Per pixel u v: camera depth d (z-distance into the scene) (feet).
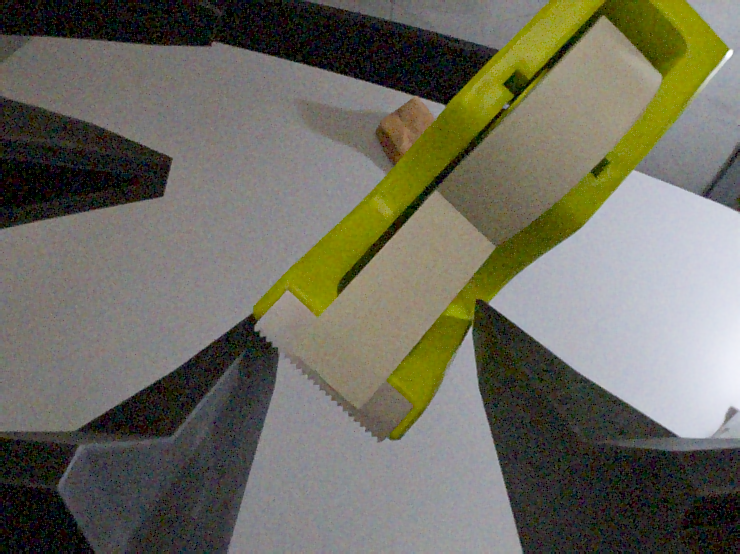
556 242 0.388
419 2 2.503
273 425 1.470
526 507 0.306
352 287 0.349
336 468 1.408
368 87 2.265
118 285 1.713
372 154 2.039
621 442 0.220
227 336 0.343
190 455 0.259
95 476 0.180
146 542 0.217
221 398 0.294
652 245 1.819
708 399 1.506
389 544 1.303
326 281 0.356
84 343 1.596
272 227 1.844
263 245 1.802
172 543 0.242
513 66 0.359
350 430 1.465
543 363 0.307
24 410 1.472
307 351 0.339
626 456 0.198
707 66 0.362
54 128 0.253
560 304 1.685
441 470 1.406
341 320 0.344
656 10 0.359
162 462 0.230
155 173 0.296
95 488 0.179
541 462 0.282
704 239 1.839
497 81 0.360
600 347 1.603
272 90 2.254
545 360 0.311
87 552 0.175
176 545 0.246
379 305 0.352
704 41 0.360
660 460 0.175
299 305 0.342
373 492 1.374
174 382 0.286
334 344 0.341
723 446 0.172
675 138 2.459
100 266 1.754
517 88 0.385
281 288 0.341
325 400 1.511
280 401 1.508
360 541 1.307
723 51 0.361
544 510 0.280
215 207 1.893
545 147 0.318
